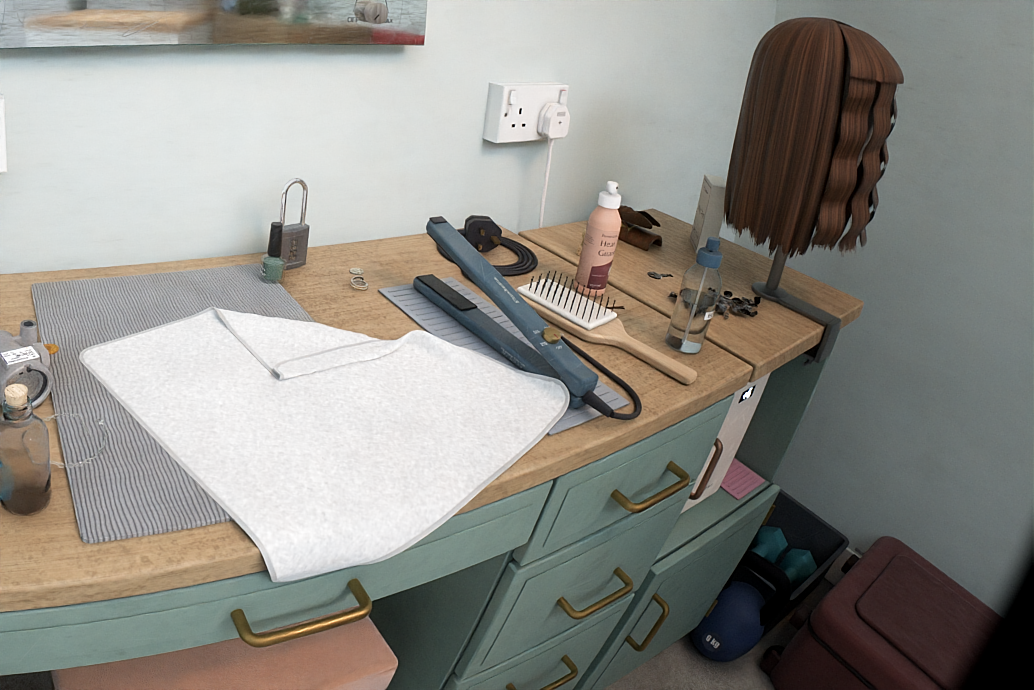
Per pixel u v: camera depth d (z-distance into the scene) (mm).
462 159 922
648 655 691
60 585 369
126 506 433
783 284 651
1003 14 514
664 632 675
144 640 401
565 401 493
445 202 935
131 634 397
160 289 767
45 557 390
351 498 427
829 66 505
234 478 457
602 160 988
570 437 461
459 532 439
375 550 399
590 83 943
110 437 510
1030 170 476
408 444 478
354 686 535
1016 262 494
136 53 794
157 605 394
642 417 467
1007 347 491
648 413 470
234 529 412
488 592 516
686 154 1041
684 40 972
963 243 606
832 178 505
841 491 786
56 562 386
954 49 622
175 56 803
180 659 576
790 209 556
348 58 846
